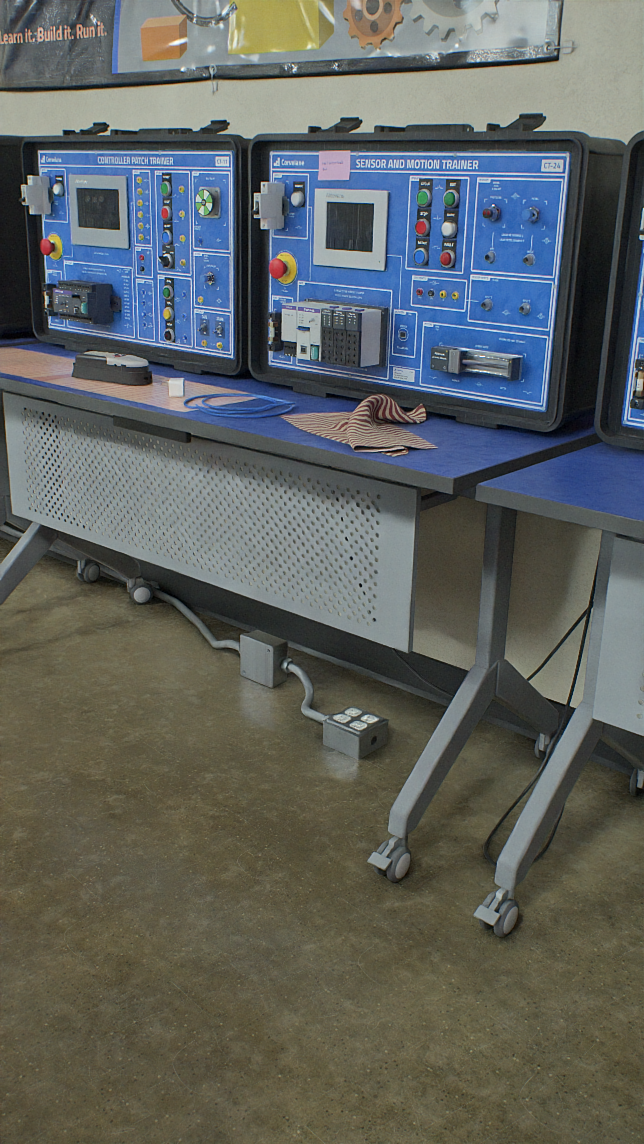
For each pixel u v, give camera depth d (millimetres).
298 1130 1406
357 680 2669
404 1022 1590
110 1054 1520
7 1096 1447
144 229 2407
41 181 2561
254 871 1927
